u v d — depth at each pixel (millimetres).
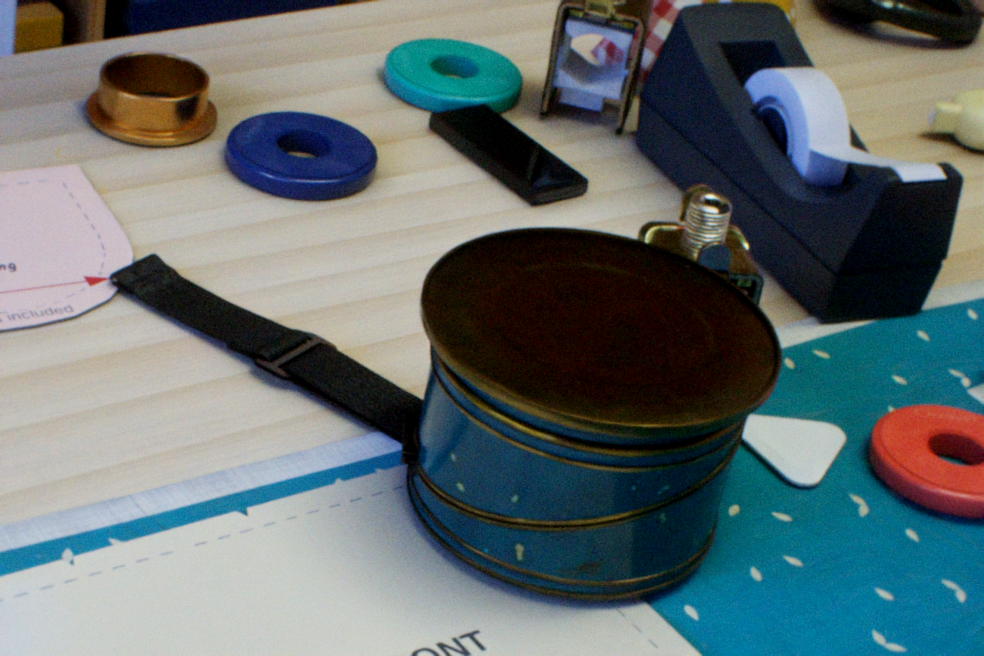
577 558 667
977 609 707
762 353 673
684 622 682
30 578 655
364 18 1005
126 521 686
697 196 750
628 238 717
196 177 865
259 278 811
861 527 735
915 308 850
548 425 643
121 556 669
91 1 2161
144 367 755
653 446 645
